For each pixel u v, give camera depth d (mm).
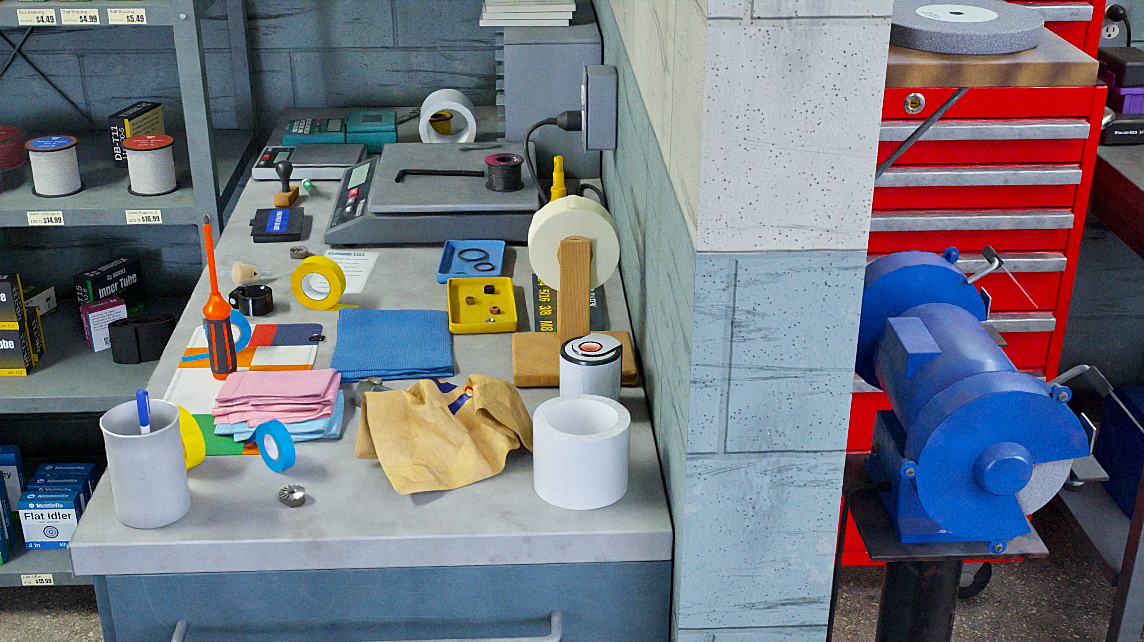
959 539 1514
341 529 1356
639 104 1648
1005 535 1397
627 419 1396
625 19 1818
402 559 1357
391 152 2211
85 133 2657
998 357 1449
